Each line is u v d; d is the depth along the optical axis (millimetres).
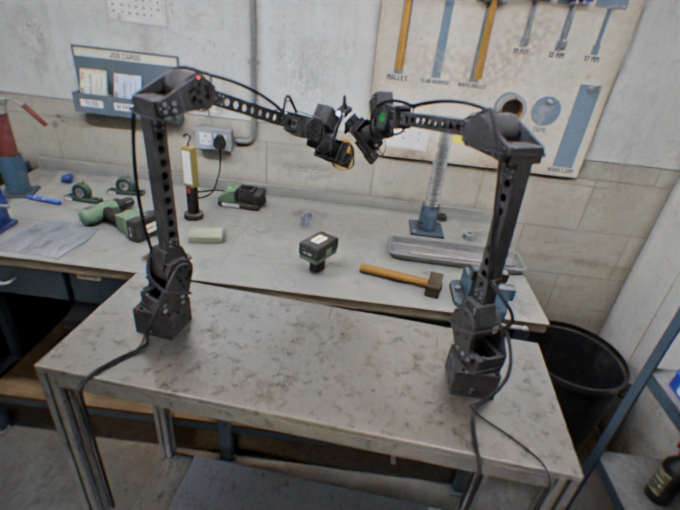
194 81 839
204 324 1081
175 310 1013
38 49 1693
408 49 1570
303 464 1797
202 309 1131
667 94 1590
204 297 1175
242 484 1439
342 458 1837
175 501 1372
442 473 1822
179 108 834
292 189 1868
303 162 1830
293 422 872
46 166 1910
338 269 1418
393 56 1585
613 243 1896
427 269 1472
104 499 1202
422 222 1698
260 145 1809
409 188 1848
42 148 1895
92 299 1407
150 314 998
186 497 1386
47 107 1804
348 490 1455
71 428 1012
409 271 1449
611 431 1317
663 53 1528
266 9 1560
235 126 1778
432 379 992
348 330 1113
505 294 1155
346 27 1567
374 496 1446
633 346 1874
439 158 1571
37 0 1608
